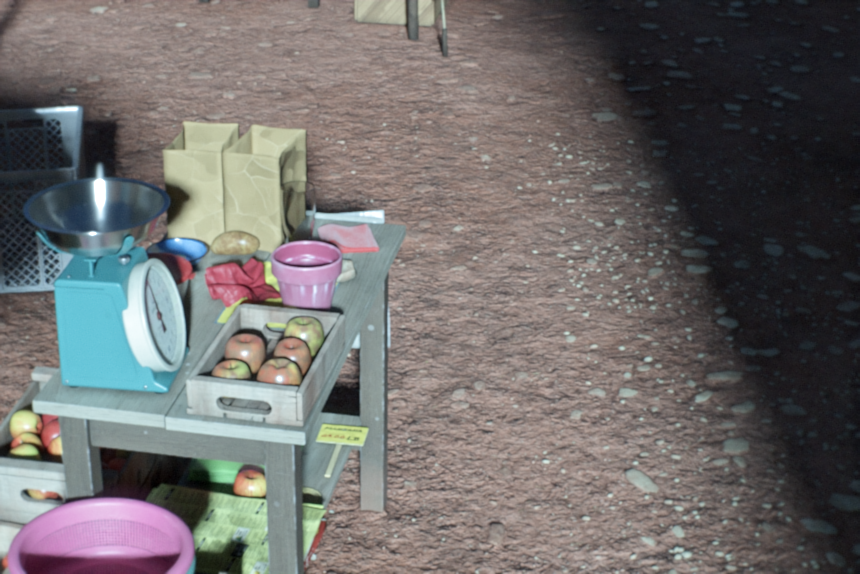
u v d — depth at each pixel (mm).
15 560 2913
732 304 5055
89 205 3093
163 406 3010
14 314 4997
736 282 5189
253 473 3598
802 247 5431
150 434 3069
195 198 3625
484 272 5260
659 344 4812
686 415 4430
